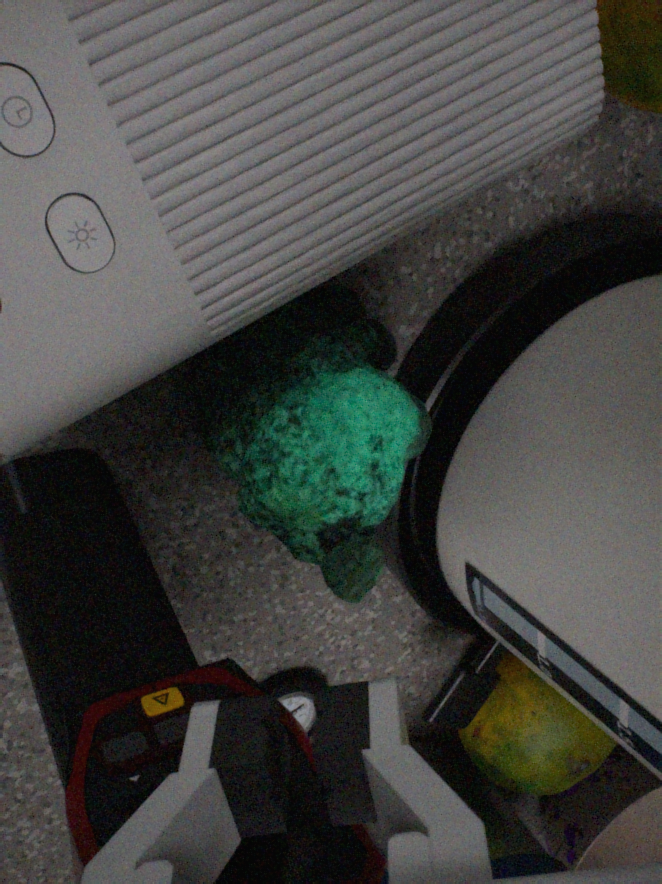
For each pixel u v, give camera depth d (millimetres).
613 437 258
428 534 322
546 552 268
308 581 343
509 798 504
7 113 131
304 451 215
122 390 167
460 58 164
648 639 241
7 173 136
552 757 378
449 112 168
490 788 424
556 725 375
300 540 236
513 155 182
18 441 160
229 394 254
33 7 127
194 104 145
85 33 132
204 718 153
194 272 159
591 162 313
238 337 259
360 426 221
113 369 160
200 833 141
